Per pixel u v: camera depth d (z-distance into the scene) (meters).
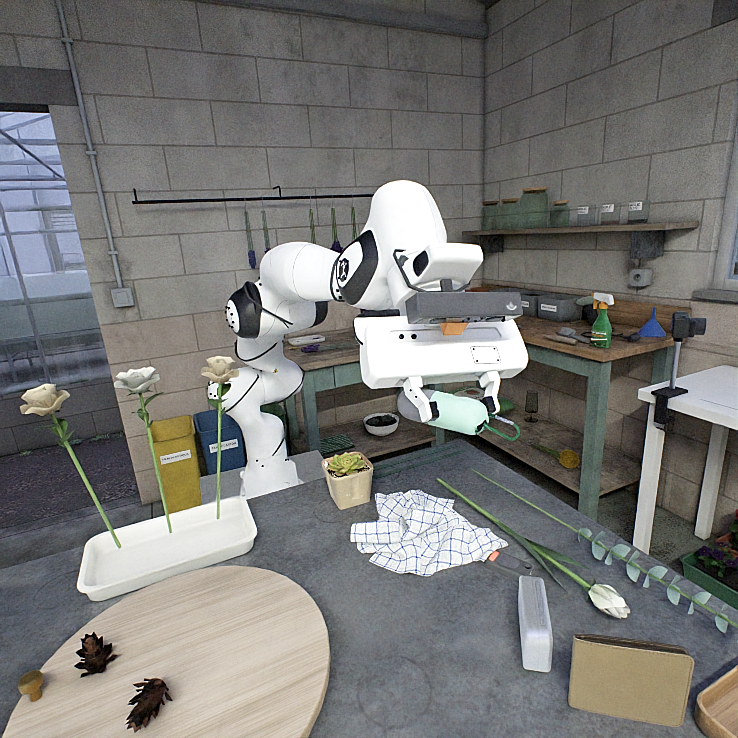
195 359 2.575
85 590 0.699
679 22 1.873
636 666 0.485
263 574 0.685
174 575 0.759
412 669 0.580
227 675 0.530
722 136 1.808
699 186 1.913
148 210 2.308
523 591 0.609
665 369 2.094
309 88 2.495
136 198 2.161
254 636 0.579
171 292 2.442
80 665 0.536
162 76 2.202
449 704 0.535
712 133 1.837
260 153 2.467
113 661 0.557
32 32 1.970
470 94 2.909
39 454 3.384
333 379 2.390
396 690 0.555
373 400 3.138
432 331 0.527
